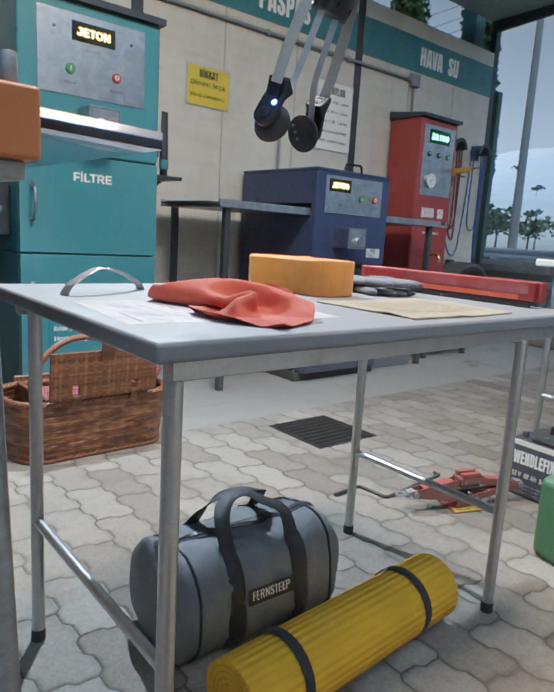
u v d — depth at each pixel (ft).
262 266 3.845
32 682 3.181
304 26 11.346
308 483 5.972
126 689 3.174
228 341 2.001
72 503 5.233
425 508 5.574
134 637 2.451
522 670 3.506
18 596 3.898
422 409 8.904
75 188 7.716
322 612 3.261
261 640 3.022
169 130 10.005
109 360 6.105
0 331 8.298
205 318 2.401
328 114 12.081
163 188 10.121
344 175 9.822
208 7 10.056
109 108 7.450
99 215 7.976
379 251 10.675
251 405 8.554
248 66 10.740
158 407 6.743
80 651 3.433
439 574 3.781
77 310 2.407
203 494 5.574
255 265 3.881
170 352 1.865
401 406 8.995
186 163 10.308
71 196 7.702
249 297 2.493
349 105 12.391
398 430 7.837
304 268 3.567
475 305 3.653
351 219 10.099
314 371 10.181
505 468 3.849
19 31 6.995
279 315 2.558
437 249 13.675
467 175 15.348
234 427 7.543
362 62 12.338
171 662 2.274
